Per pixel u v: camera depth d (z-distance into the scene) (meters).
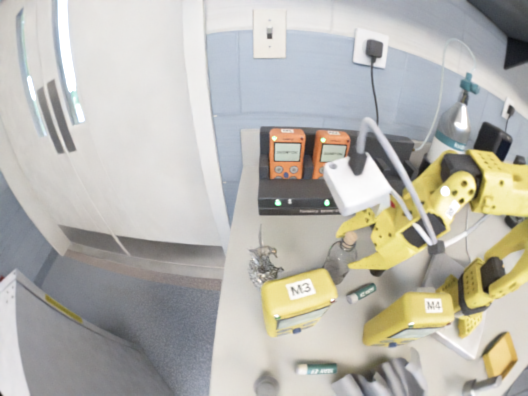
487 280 0.116
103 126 0.591
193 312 0.963
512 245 0.100
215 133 0.487
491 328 0.141
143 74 0.494
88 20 0.315
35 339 0.135
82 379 0.189
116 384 0.300
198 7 0.280
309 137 0.401
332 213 0.381
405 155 0.419
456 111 0.299
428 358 0.153
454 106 0.305
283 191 0.371
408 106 0.423
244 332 0.217
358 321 0.222
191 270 1.183
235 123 0.470
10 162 0.544
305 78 0.401
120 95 0.526
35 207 0.814
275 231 0.357
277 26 0.322
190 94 0.407
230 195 0.615
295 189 0.376
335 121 0.466
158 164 0.717
